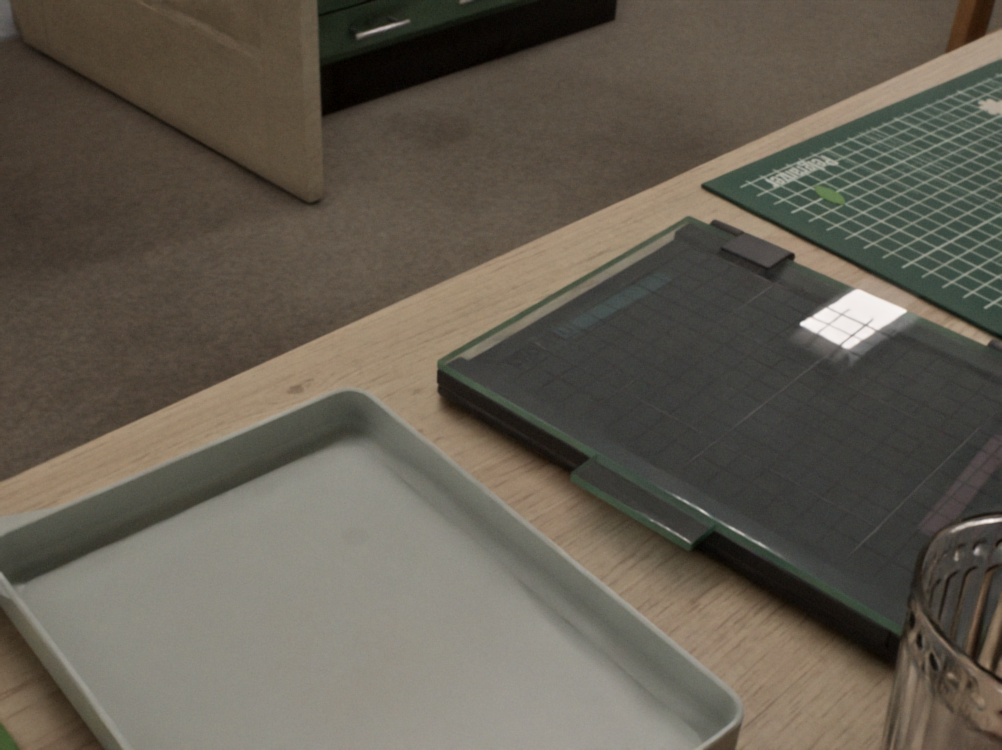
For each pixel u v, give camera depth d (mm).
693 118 2767
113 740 414
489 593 500
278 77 2270
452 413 593
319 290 2150
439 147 2594
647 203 764
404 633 481
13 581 490
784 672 479
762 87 2919
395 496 542
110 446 562
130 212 2322
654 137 2683
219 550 511
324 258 2232
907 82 930
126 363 1959
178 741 437
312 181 2344
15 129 2558
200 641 473
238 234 2281
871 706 468
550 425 555
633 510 515
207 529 520
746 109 2819
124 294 2109
